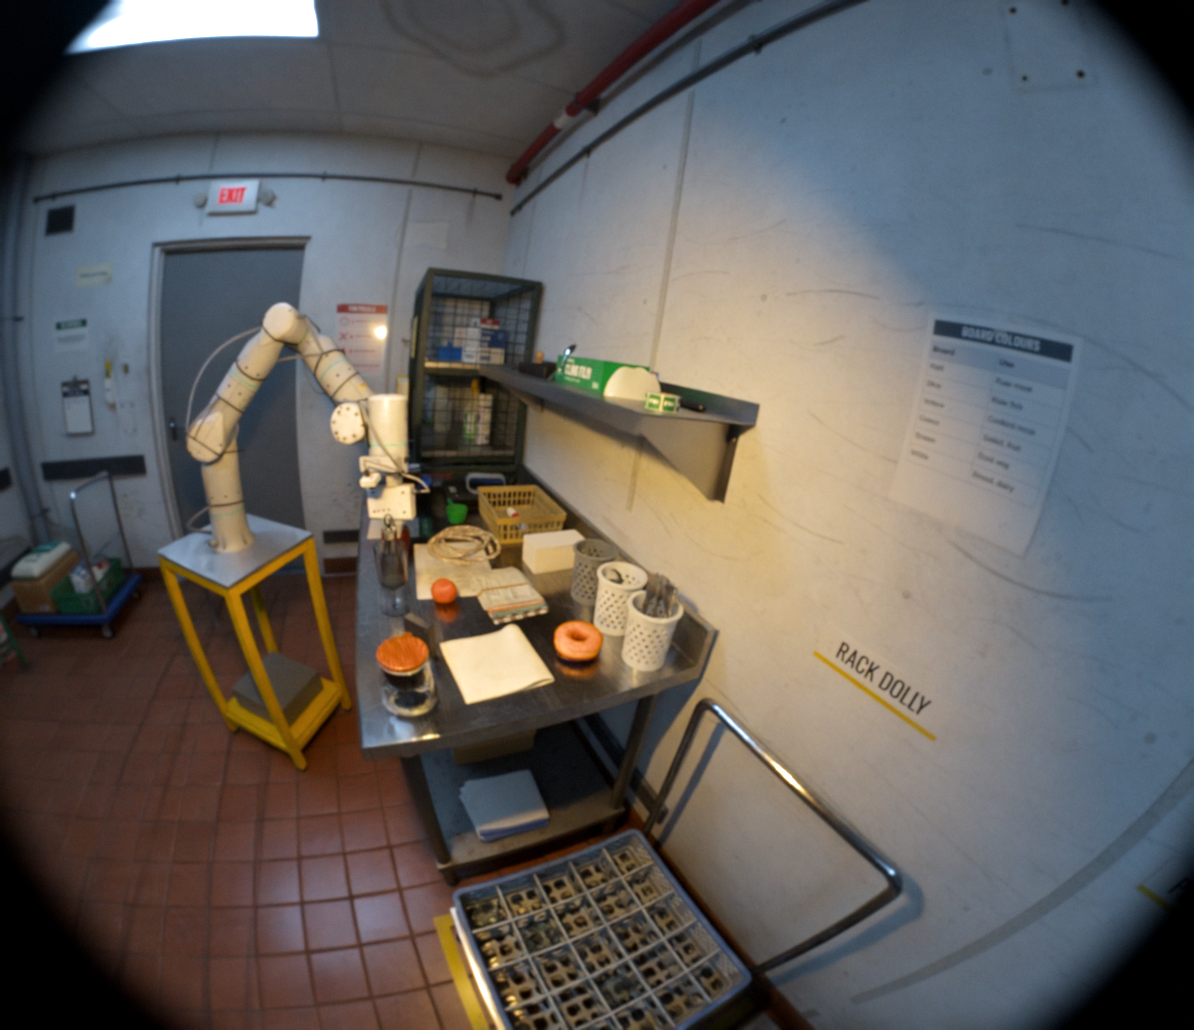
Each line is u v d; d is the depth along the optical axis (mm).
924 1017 250
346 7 597
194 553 882
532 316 1630
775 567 715
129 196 931
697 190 803
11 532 881
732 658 809
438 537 1195
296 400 1973
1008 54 198
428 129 1552
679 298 901
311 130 1343
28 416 919
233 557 928
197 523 1845
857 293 529
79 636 1049
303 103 1088
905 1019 275
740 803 763
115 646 1142
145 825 584
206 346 1588
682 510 941
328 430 2072
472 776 1109
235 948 426
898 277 464
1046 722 292
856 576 571
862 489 561
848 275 536
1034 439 332
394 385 2188
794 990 513
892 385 503
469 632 847
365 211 1720
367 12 648
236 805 842
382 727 558
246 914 534
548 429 1611
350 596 2191
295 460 2103
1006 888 260
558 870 775
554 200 1529
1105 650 243
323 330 1864
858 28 362
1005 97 236
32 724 540
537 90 1253
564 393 845
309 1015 357
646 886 794
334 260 1748
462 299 2170
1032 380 326
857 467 566
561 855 1055
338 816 978
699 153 776
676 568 967
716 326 809
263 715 1088
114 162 782
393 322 2050
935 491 457
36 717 576
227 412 814
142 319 1248
